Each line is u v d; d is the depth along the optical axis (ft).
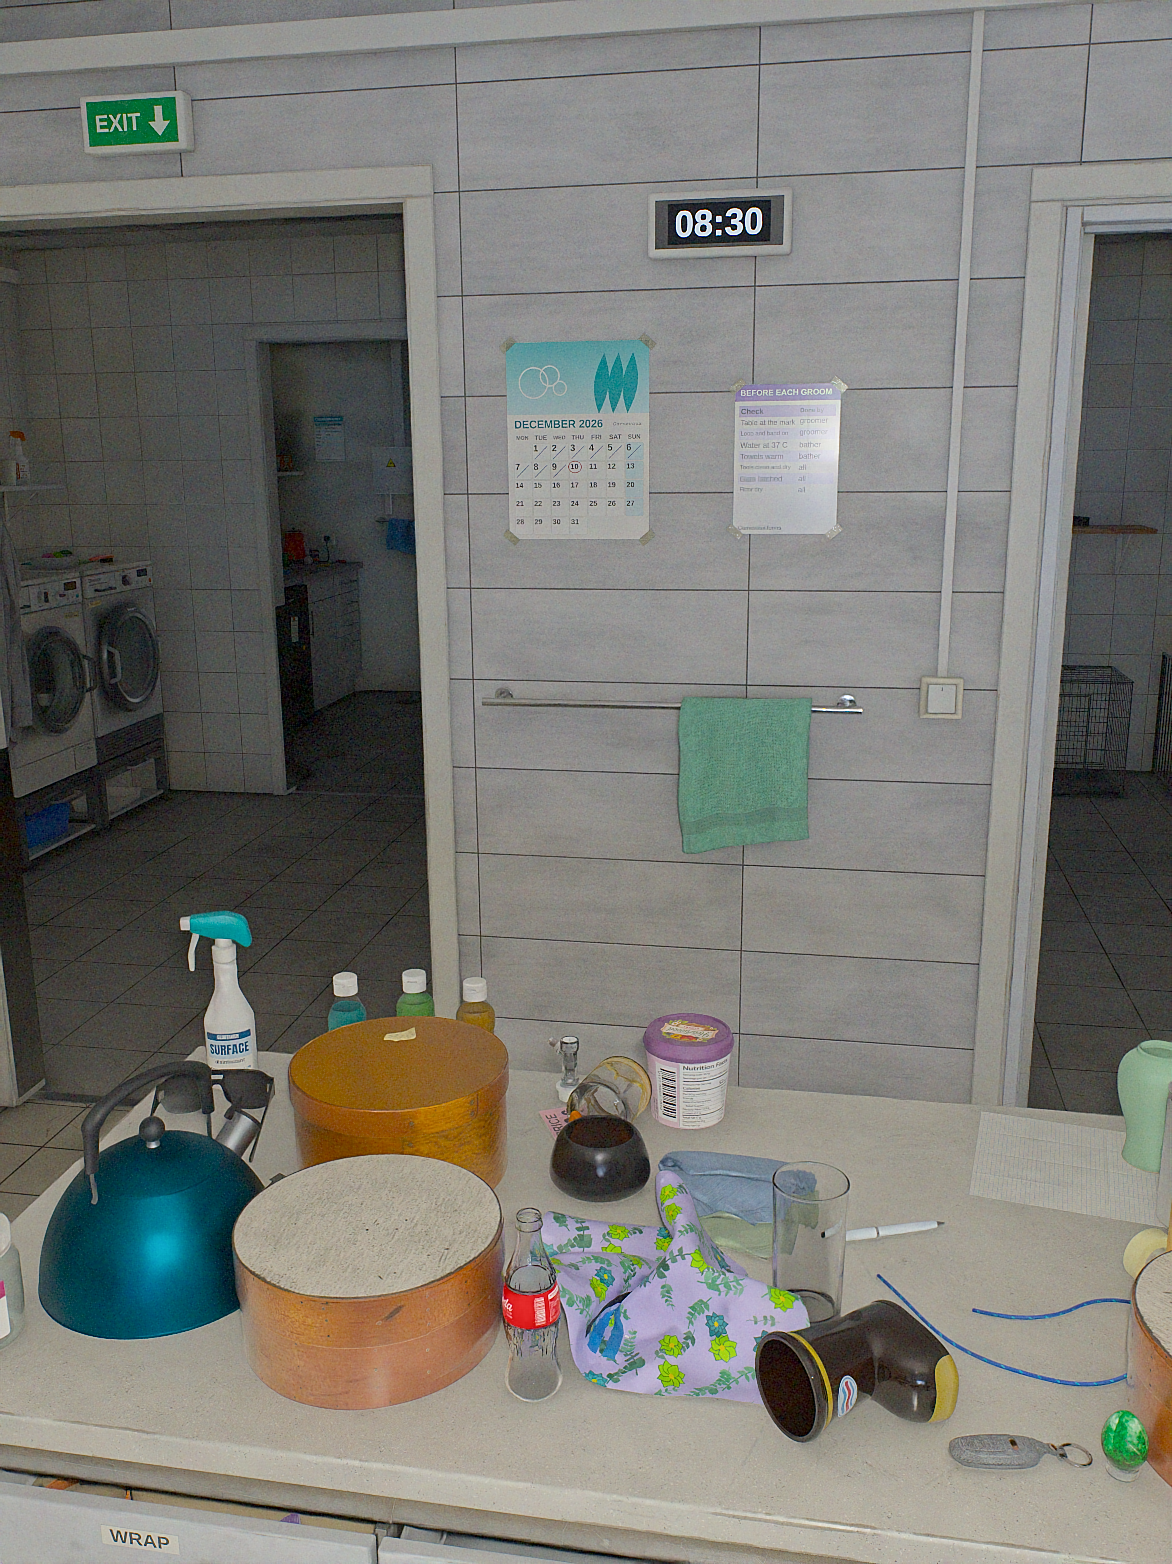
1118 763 21.384
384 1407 3.933
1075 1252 4.651
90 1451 3.886
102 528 21.285
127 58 9.090
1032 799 9.254
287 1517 4.376
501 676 9.746
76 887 17.213
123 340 20.491
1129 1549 3.396
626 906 9.990
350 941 15.200
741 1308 4.087
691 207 8.636
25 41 9.191
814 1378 3.665
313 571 28.141
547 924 10.142
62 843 18.721
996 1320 4.294
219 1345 4.215
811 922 9.754
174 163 9.303
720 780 9.330
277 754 21.610
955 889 9.500
